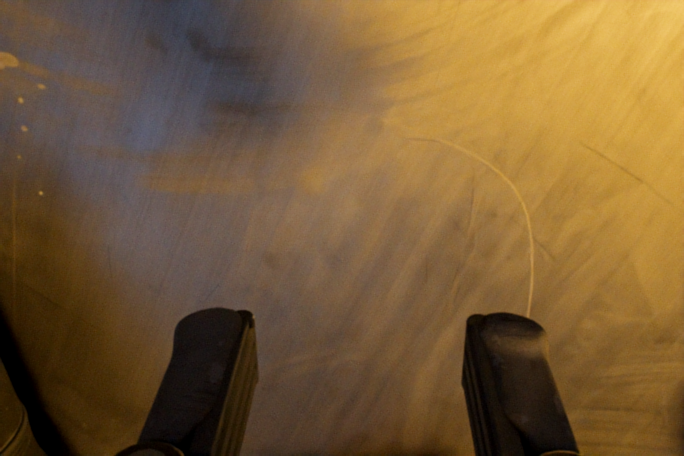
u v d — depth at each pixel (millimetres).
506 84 265
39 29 290
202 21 276
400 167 286
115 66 290
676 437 313
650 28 249
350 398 336
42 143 311
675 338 294
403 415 335
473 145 277
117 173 310
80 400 367
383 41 267
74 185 316
